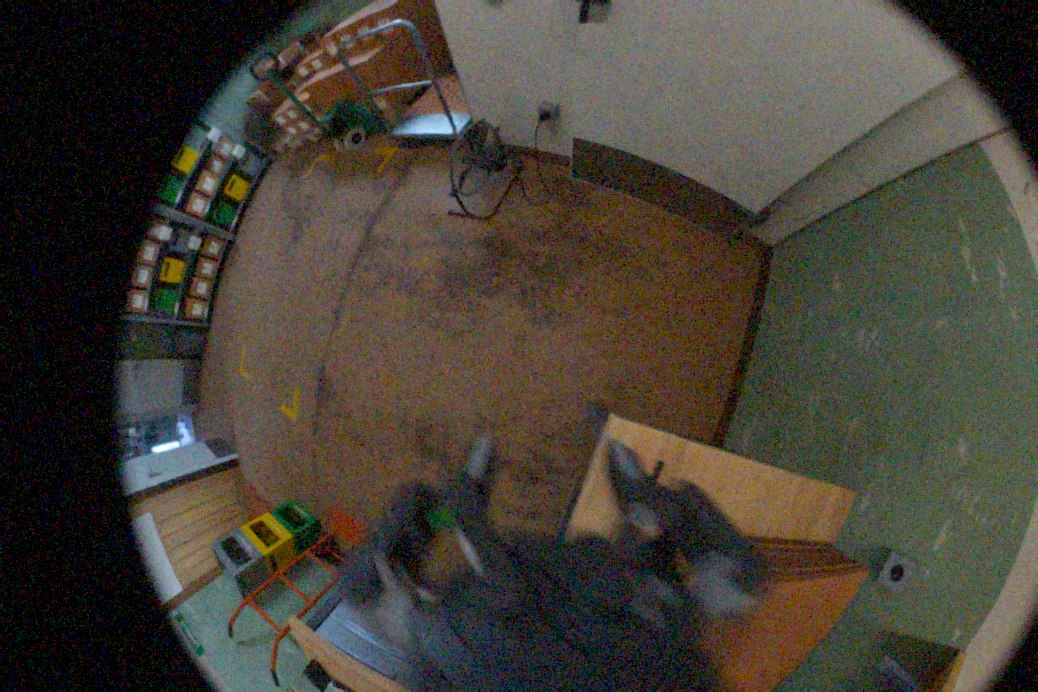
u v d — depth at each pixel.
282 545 0.699
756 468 0.434
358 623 0.538
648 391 1.286
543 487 1.258
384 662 0.468
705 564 0.080
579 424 1.259
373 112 0.777
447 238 1.121
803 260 0.954
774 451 0.891
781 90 0.345
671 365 1.291
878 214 0.515
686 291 1.277
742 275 1.308
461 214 1.102
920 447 0.349
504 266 1.170
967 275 0.216
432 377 1.164
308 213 0.933
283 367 1.006
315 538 1.026
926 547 0.242
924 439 0.342
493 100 0.709
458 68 0.490
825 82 0.235
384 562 0.056
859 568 0.324
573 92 0.653
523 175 1.139
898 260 0.457
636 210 1.221
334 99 0.496
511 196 1.143
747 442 1.068
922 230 0.342
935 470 0.290
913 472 0.350
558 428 1.249
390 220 1.061
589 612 0.056
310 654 0.307
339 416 1.099
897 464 0.404
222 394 0.852
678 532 0.109
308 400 1.057
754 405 1.102
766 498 0.442
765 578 0.064
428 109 0.845
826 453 0.654
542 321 1.209
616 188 1.151
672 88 0.498
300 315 1.008
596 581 0.059
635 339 1.263
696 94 0.493
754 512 0.441
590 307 1.230
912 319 0.418
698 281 1.281
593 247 1.212
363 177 0.989
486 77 0.566
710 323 1.301
